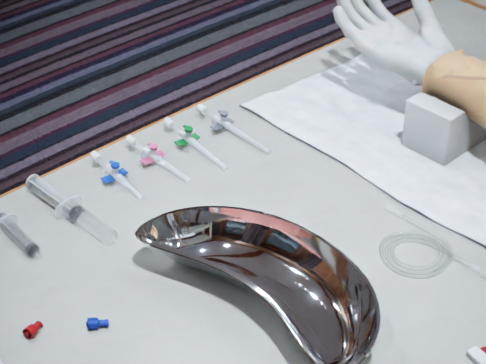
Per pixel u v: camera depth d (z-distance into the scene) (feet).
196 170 3.099
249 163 3.138
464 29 4.049
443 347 2.451
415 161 3.156
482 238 2.810
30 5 10.005
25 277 2.649
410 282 2.661
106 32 9.423
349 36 3.310
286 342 2.460
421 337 2.481
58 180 3.043
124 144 3.224
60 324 2.497
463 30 4.040
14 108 8.162
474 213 2.924
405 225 2.877
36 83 8.537
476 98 3.022
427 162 3.155
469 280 2.672
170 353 2.419
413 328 2.509
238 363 2.395
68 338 2.454
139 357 2.405
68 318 2.516
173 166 3.073
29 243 2.725
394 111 3.419
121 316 2.528
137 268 2.691
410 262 2.733
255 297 2.600
